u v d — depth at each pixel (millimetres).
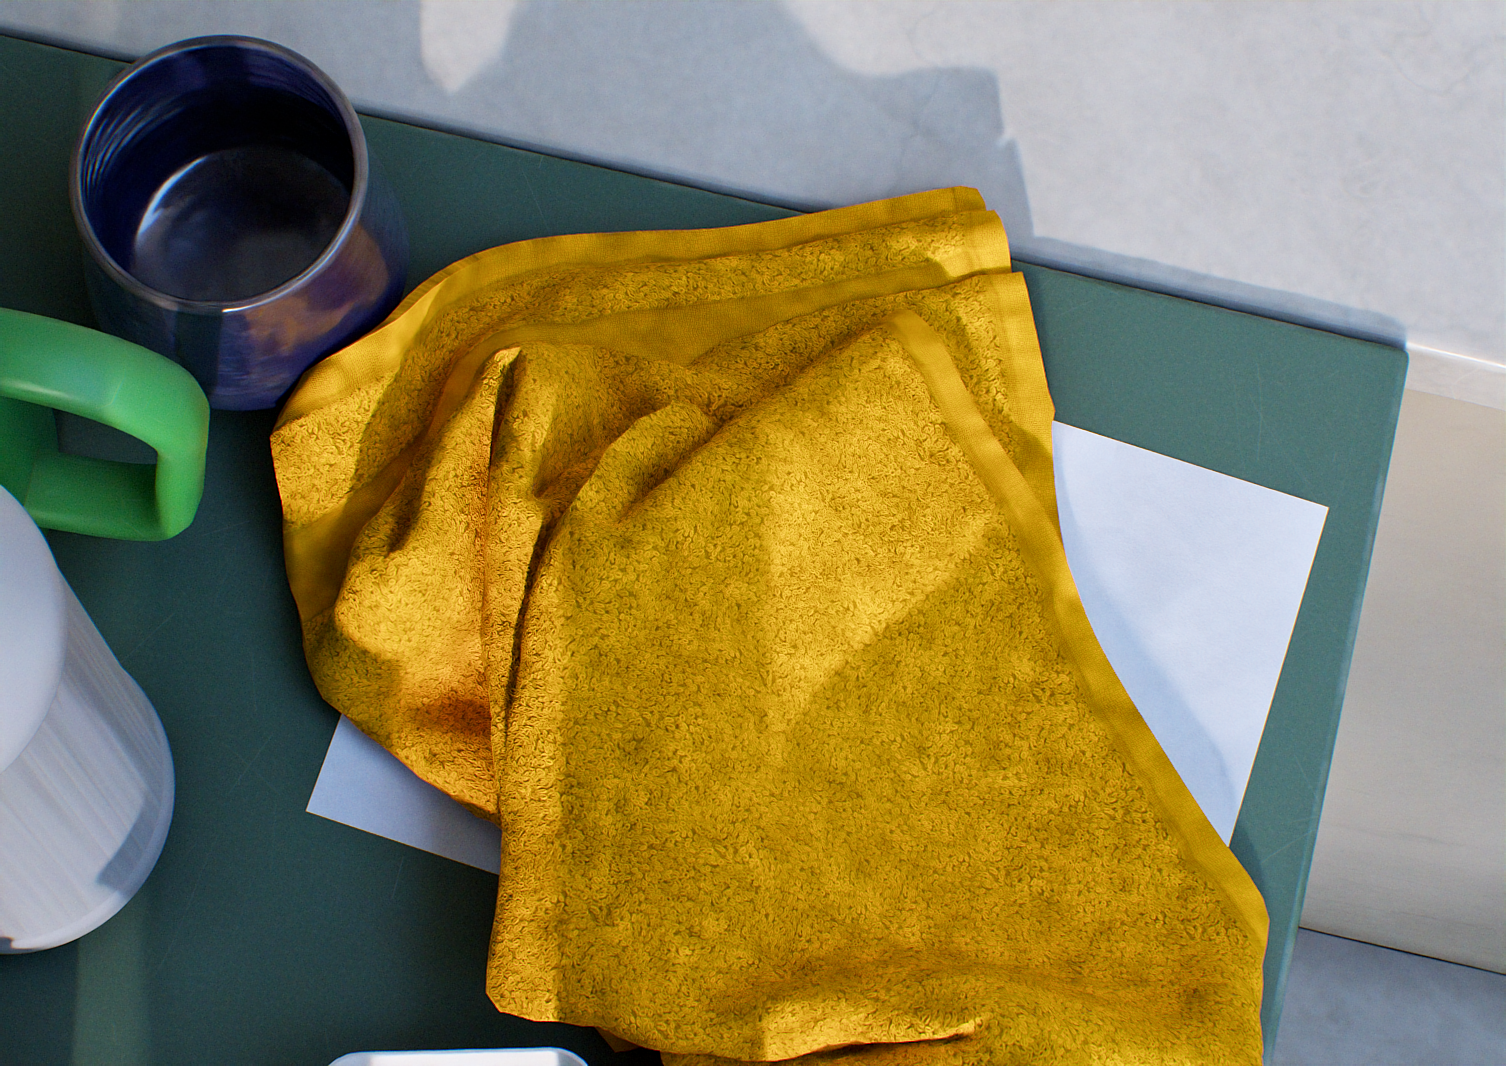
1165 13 1029
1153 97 1022
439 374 983
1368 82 1024
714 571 922
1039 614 963
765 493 926
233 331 927
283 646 969
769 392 973
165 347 943
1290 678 969
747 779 915
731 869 901
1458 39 1028
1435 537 1196
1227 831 957
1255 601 975
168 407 855
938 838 943
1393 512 1182
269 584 974
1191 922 942
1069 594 965
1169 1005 917
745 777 914
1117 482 984
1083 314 998
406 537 930
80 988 943
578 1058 901
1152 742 958
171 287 989
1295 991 1811
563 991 889
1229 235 1010
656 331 983
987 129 1018
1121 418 989
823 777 933
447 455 939
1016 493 963
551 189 1007
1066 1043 874
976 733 956
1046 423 977
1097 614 973
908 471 954
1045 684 962
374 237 944
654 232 994
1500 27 1029
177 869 952
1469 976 1814
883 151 1016
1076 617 965
